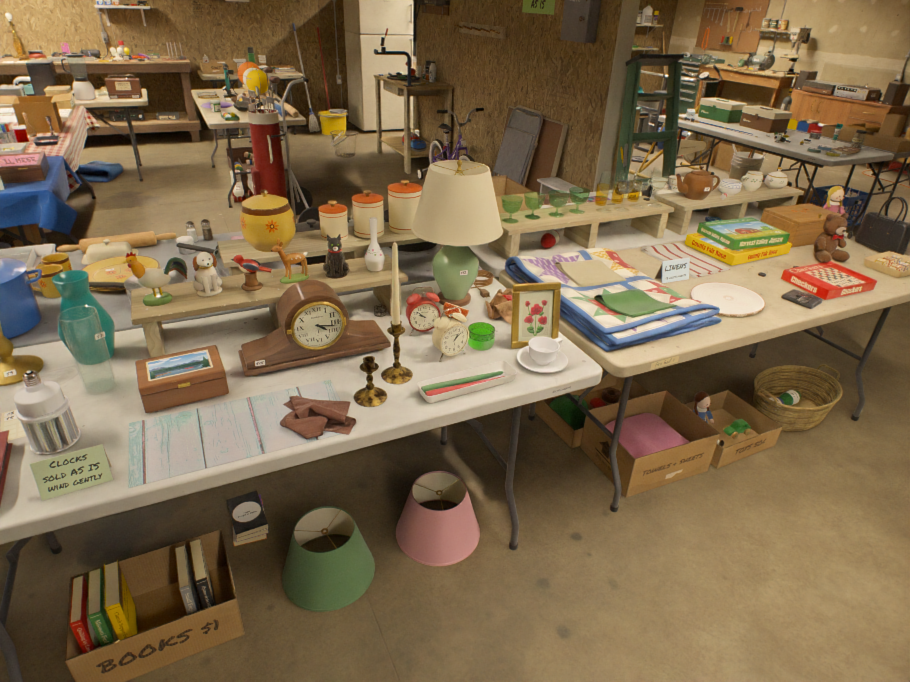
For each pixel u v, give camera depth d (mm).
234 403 1508
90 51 6694
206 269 1687
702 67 8944
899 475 2456
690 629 1815
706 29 9385
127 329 1822
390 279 1869
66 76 6858
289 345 1611
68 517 1191
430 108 6686
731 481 2389
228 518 2126
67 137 3964
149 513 2132
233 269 1913
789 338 3446
